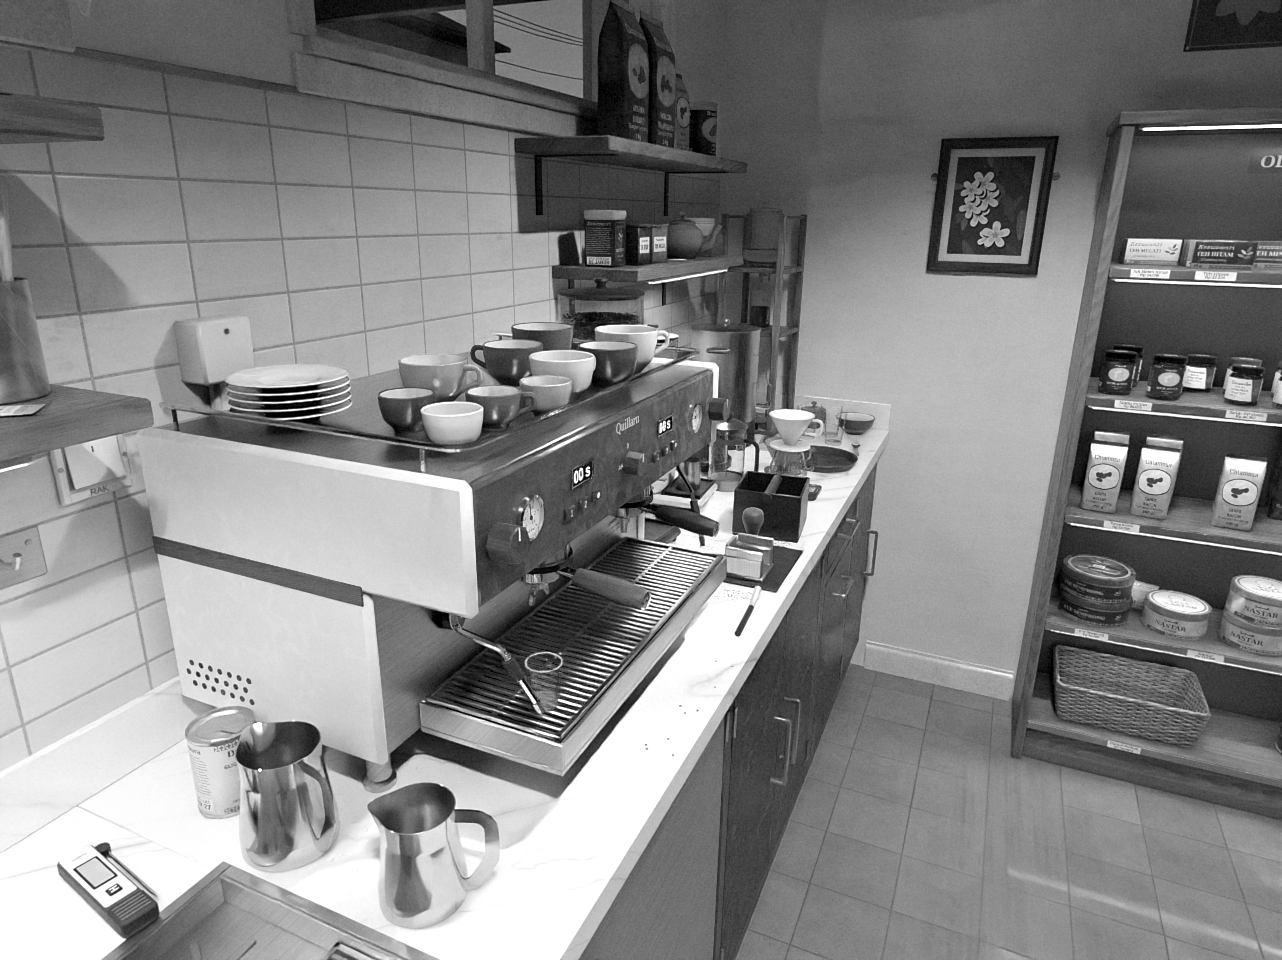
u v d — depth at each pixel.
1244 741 2.413
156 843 0.931
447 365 1.084
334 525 0.872
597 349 1.218
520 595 1.206
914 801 2.351
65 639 0.957
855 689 2.903
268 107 1.112
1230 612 2.279
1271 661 2.197
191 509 0.965
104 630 0.999
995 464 2.667
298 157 1.168
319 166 1.205
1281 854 2.172
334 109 1.216
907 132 2.512
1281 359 2.262
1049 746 2.511
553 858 0.916
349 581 0.886
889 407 2.745
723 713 1.241
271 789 0.869
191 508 0.965
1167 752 2.359
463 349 1.587
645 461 1.138
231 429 0.993
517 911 0.846
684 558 1.437
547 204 1.796
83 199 0.909
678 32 2.314
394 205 1.359
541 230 1.787
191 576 1.000
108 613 1.000
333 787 1.024
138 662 1.046
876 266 2.655
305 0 1.133
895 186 2.567
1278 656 2.223
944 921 1.951
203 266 1.055
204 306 1.064
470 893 0.868
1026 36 2.321
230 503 0.933
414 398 0.960
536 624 1.194
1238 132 2.134
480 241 1.590
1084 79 2.292
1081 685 2.678
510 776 1.048
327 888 0.872
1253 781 2.297
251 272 1.122
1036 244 2.432
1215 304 2.291
